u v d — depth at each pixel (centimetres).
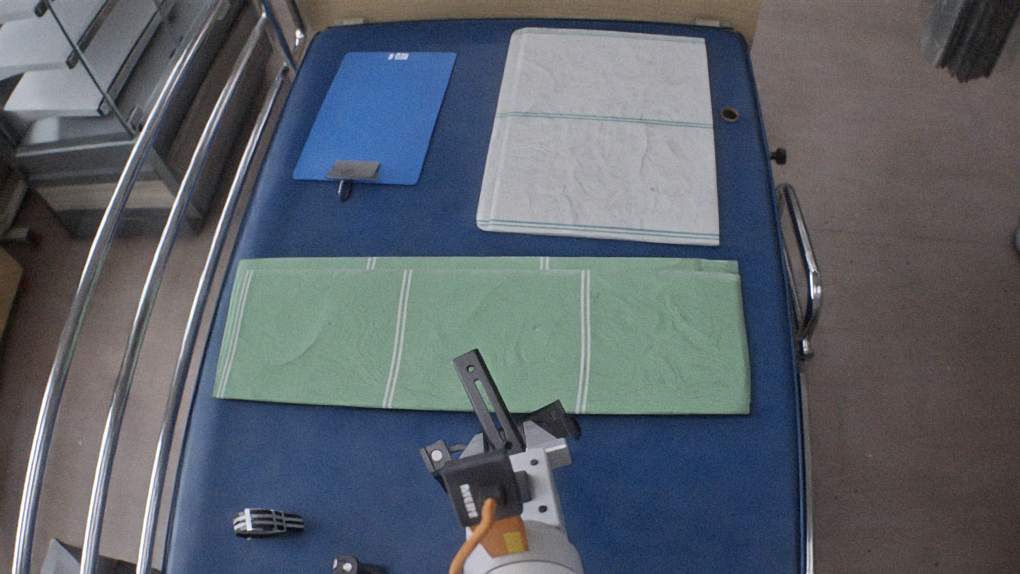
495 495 33.5
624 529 82.1
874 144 202.3
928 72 219.4
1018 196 191.3
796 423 88.0
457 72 120.7
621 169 107.3
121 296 187.9
